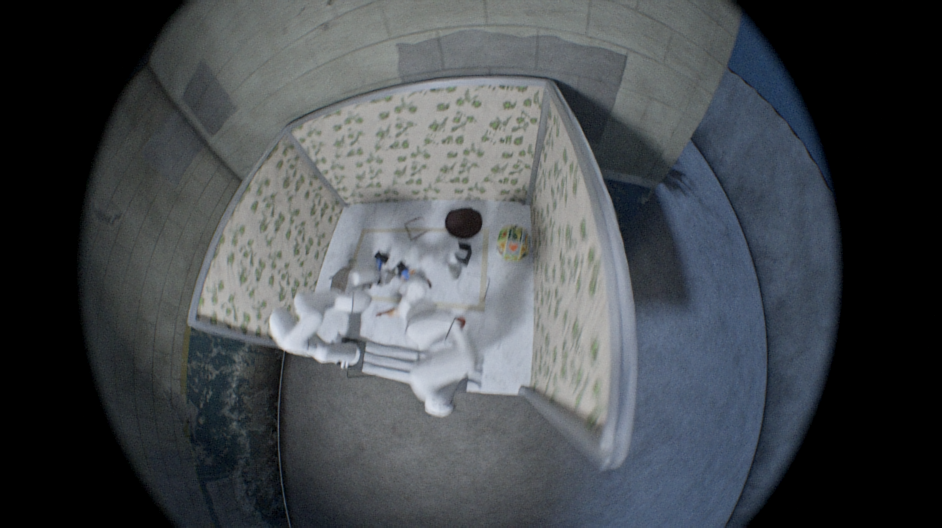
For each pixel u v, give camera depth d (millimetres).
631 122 723
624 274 311
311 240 1272
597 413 319
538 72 650
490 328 1114
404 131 966
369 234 1446
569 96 720
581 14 343
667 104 531
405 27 498
